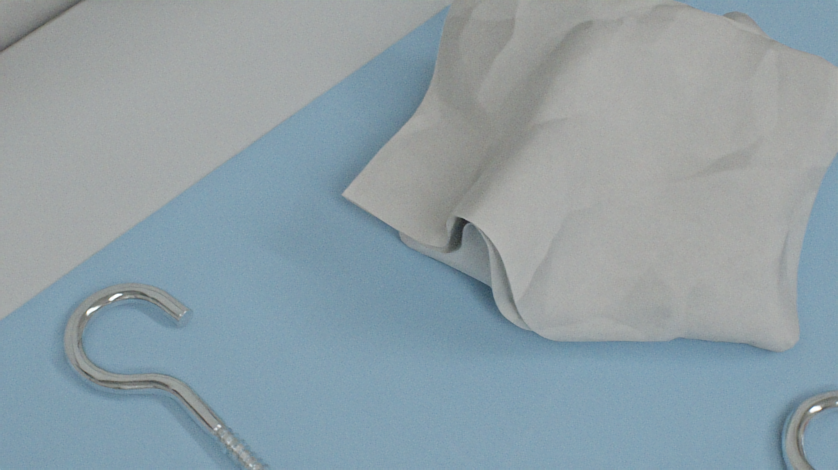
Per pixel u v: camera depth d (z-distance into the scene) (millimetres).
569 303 455
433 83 499
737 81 462
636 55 458
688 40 463
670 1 472
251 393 467
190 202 505
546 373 469
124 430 460
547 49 471
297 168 511
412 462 454
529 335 476
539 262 447
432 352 473
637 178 459
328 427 460
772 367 469
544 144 441
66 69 536
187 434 459
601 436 457
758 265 453
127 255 494
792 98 458
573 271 455
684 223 453
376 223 499
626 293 455
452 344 475
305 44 541
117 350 475
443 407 463
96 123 523
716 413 461
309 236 497
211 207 503
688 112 461
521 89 473
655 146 461
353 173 510
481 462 453
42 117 525
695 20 465
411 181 476
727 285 452
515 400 464
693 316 454
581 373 469
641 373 468
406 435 458
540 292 451
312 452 456
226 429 453
